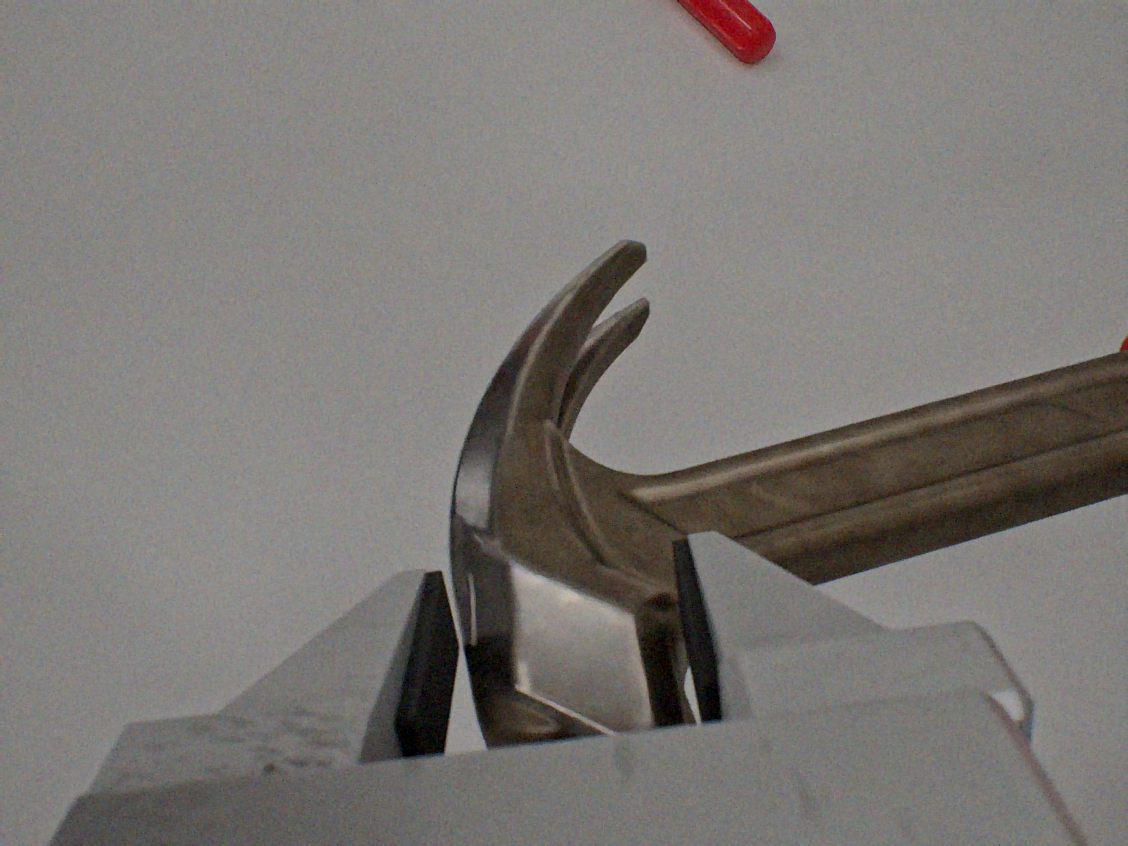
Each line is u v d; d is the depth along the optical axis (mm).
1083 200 587
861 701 74
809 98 607
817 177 580
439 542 469
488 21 617
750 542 132
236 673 437
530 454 142
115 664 434
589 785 59
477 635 121
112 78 577
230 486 474
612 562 128
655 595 121
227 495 472
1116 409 144
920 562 481
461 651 448
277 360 505
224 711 90
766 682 77
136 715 426
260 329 512
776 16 636
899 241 564
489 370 510
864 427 145
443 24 613
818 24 635
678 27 625
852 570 137
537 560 127
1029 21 651
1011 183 589
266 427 488
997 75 627
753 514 137
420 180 560
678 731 62
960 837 52
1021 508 138
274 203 546
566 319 164
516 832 57
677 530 134
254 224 539
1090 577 484
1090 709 455
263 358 505
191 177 550
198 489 472
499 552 128
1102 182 595
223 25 601
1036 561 485
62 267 520
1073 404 146
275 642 444
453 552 132
